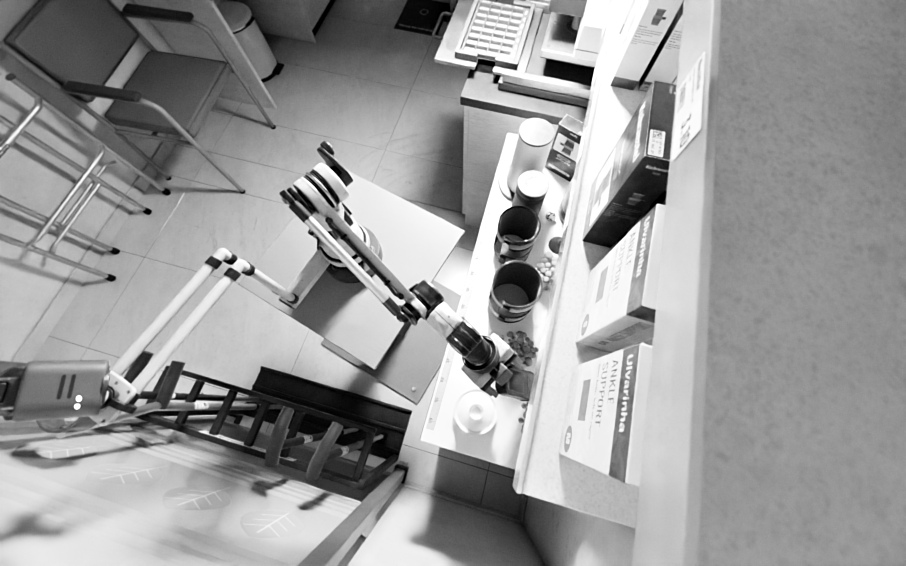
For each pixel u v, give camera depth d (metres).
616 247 0.416
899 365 0.152
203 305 0.616
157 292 1.917
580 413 0.386
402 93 2.390
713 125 0.196
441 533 1.113
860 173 0.185
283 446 0.917
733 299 0.162
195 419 1.405
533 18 1.277
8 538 0.499
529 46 1.230
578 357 0.466
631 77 0.601
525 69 1.194
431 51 2.521
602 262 0.455
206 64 1.826
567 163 1.097
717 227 0.174
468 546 1.071
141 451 0.960
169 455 0.990
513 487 1.603
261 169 2.184
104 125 1.850
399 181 2.154
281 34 2.556
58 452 0.809
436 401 0.928
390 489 1.242
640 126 0.382
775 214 0.177
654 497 0.412
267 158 2.212
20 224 1.628
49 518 0.568
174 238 2.026
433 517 1.243
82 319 1.867
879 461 0.140
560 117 1.184
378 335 0.954
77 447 0.866
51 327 1.840
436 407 0.923
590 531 0.857
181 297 0.621
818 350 0.154
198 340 1.829
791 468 0.139
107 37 1.656
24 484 0.643
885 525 0.132
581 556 0.870
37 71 1.460
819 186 0.182
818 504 0.135
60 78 1.520
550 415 0.442
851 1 0.230
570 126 0.995
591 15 0.960
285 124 2.302
